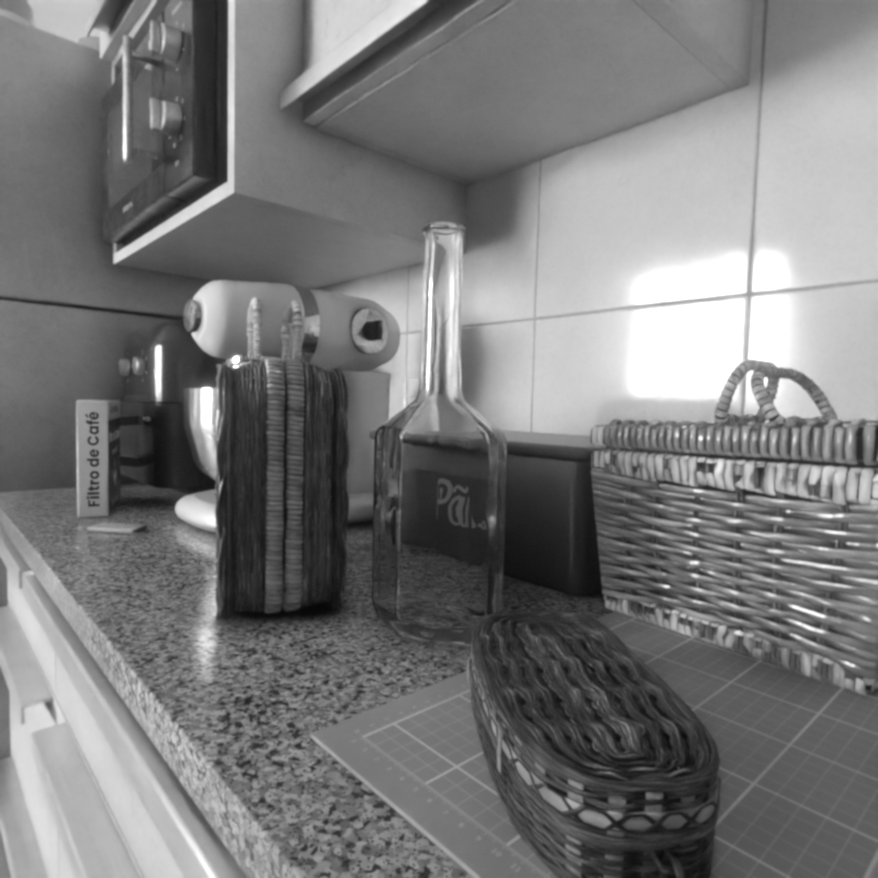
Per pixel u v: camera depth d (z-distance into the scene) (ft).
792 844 0.794
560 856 0.724
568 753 0.762
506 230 3.022
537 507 1.909
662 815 0.689
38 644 2.704
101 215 3.841
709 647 1.444
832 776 0.944
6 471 3.587
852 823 0.837
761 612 1.362
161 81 2.726
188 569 2.017
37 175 3.600
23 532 2.490
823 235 1.985
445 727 1.059
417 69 2.100
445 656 1.377
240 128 2.370
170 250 3.336
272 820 0.828
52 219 3.665
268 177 2.461
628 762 0.742
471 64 2.061
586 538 1.813
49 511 2.945
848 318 1.938
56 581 1.894
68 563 2.053
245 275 3.966
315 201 2.613
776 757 0.992
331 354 2.919
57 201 3.676
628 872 0.694
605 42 1.917
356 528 2.731
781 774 0.946
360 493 3.005
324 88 2.394
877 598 1.174
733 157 2.194
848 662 1.226
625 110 2.353
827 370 1.985
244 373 1.501
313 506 1.542
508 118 2.443
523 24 1.837
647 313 2.462
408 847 0.784
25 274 3.590
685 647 1.440
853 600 1.212
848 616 1.223
